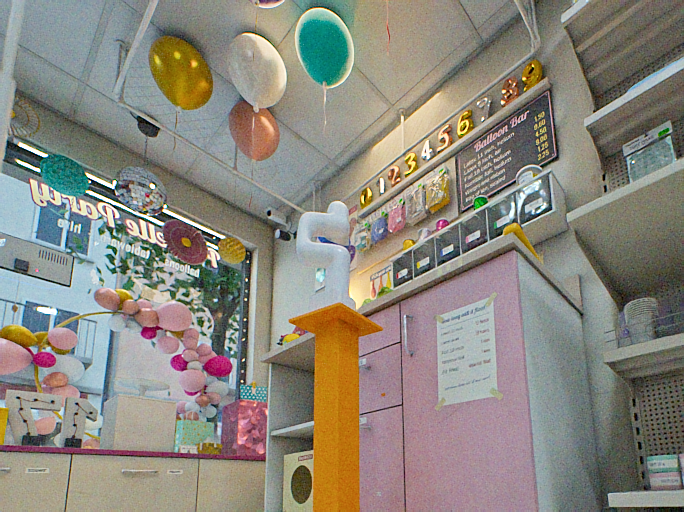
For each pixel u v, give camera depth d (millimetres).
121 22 1858
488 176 1902
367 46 2003
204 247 2714
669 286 1299
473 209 1957
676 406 1249
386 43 1993
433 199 2016
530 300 1135
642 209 937
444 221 1929
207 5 1810
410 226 2210
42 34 1892
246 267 3175
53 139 2238
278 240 3233
